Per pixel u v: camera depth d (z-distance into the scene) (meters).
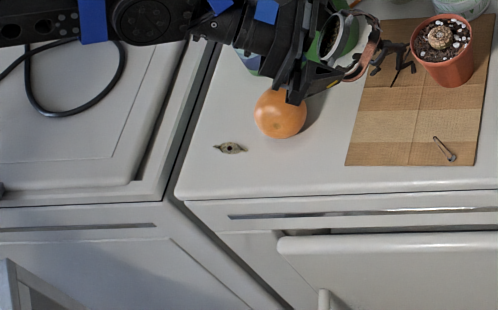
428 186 0.950
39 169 1.109
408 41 1.082
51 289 1.131
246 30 0.844
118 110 1.136
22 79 1.229
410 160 0.966
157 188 1.060
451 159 0.947
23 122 1.172
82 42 0.770
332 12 0.911
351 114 1.038
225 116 1.094
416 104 1.015
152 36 0.791
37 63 1.243
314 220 1.062
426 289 1.145
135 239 1.177
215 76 1.145
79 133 1.128
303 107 1.013
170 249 1.192
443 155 0.958
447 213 1.006
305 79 0.849
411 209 1.005
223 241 1.209
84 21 0.758
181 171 1.058
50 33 0.746
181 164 1.116
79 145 1.114
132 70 1.178
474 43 1.050
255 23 0.846
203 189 1.029
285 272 1.222
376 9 1.140
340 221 1.057
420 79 1.037
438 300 1.175
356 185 0.972
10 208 1.141
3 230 1.196
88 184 1.077
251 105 1.093
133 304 1.411
